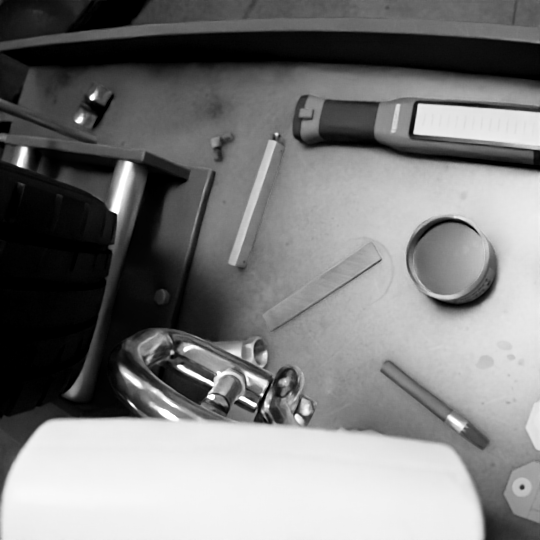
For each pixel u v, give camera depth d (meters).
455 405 0.506
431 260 0.492
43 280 0.378
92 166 0.791
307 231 0.612
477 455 0.488
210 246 0.675
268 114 0.660
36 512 0.060
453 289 0.478
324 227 0.602
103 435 0.069
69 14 1.910
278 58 0.653
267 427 0.074
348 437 0.073
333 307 0.584
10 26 2.140
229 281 0.654
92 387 0.649
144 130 0.763
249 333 0.631
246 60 0.689
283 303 0.610
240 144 0.674
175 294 0.678
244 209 0.658
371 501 0.062
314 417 0.577
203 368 0.275
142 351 0.226
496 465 0.477
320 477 0.064
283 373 0.275
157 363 0.273
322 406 0.574
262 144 0.658
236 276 0.650
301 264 0.610
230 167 0.677
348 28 0.528
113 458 0.065
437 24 0.481
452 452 0.073
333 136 0.581
